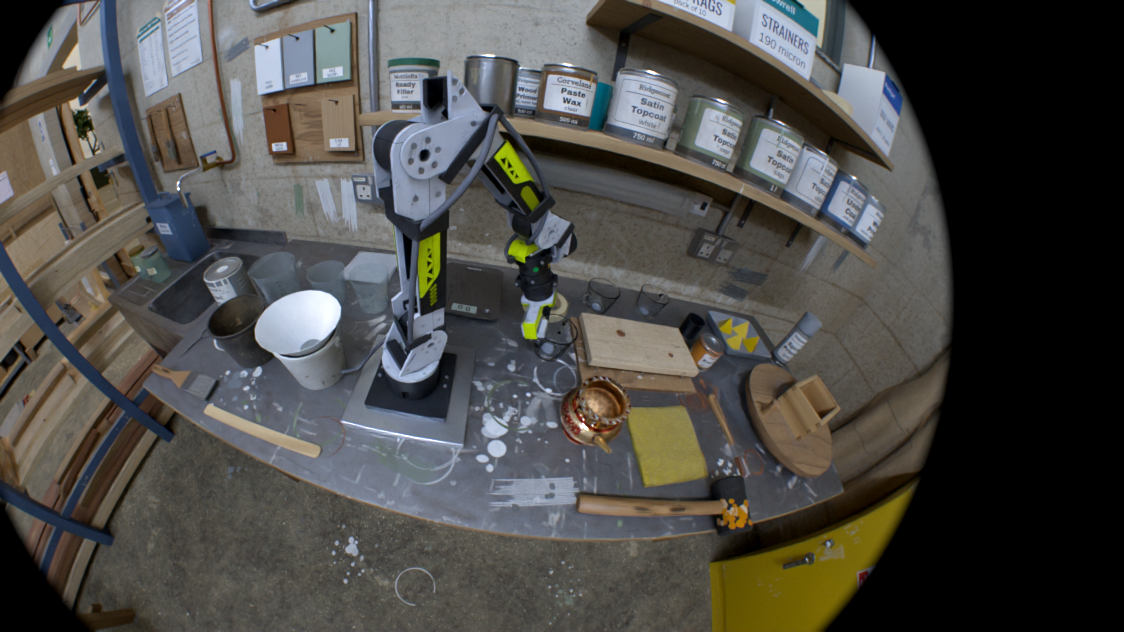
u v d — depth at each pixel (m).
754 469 0.341
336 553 0.813
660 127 0.318
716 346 0.517
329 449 0.402
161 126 0.656
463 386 0.497
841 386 0.552
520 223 0.409
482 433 0.445
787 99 0.294
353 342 0.584
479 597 0.726
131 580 0.400
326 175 0.750
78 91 0.378
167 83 0.546
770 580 0.348
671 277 0.738
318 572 0.740
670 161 0.331
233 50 0.495
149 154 0.758
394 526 0.932
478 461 0.407
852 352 0.524
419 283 0.314
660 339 0.558
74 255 0.540
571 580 0.757
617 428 0.380
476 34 0.455
